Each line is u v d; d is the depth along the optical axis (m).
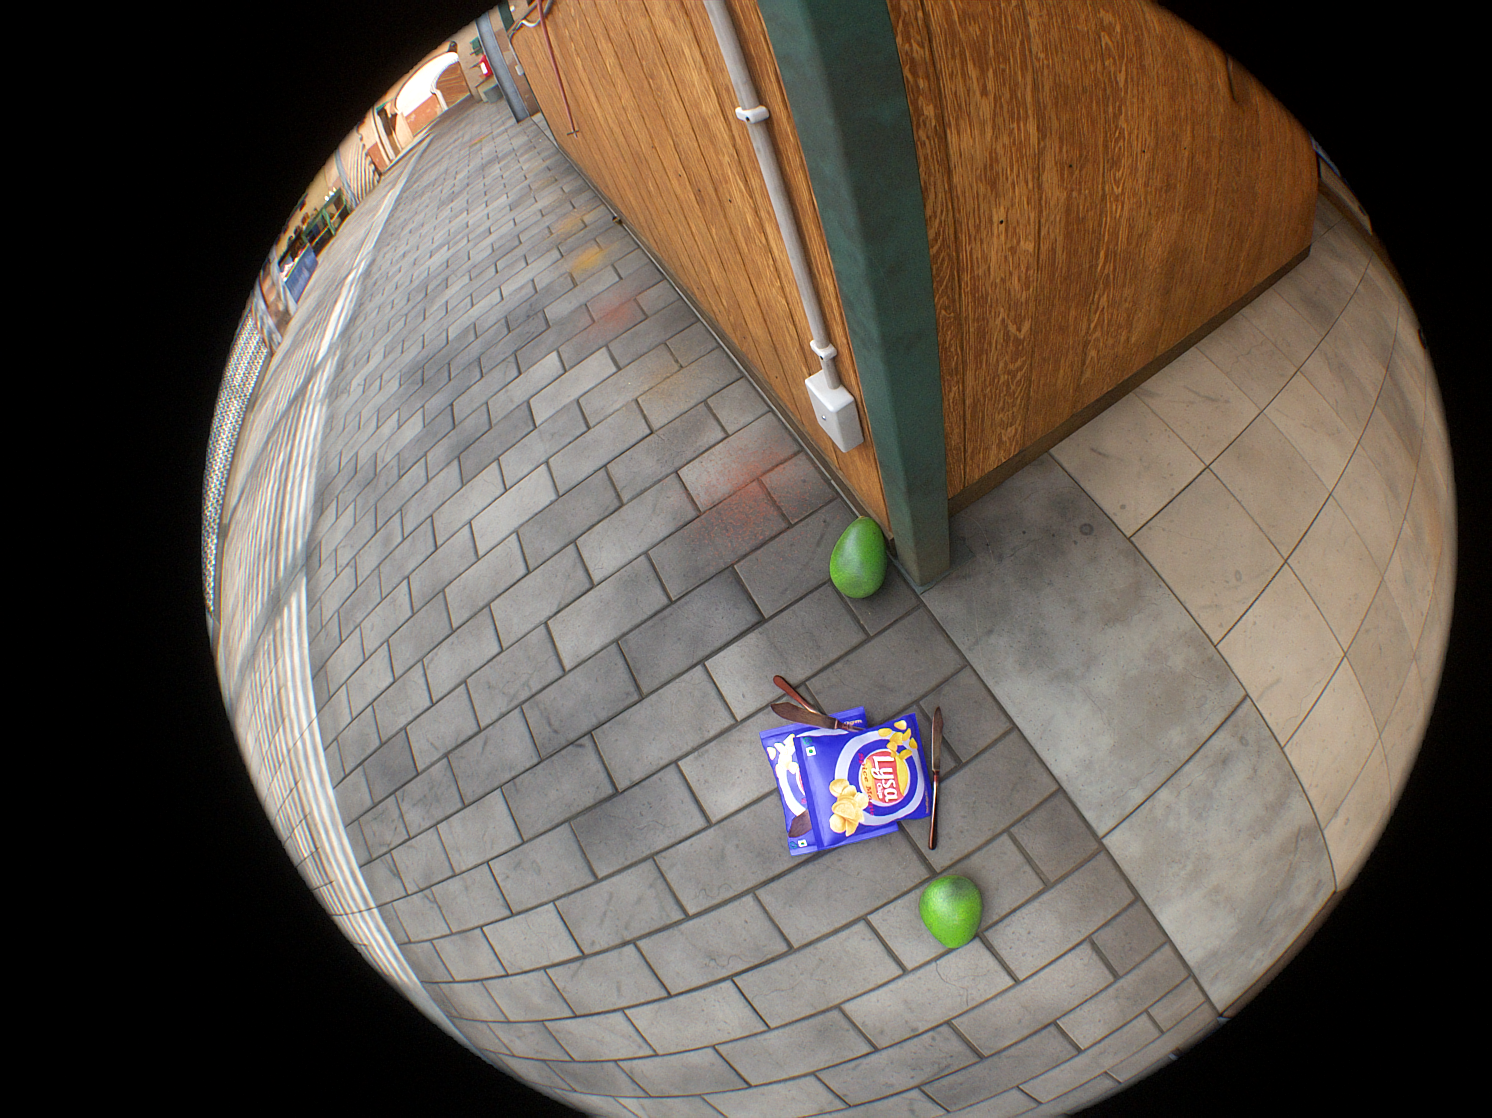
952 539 0.803
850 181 0.285
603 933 0.634
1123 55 0.315
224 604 1.300
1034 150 0.394
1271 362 0.840
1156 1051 0.369
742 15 0.225
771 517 0.876
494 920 0.650
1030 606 0.748
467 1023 0.512
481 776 0.767
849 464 0.752
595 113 0.797
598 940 0.629
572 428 1.044
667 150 0.570
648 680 0.797
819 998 0.560
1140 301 0.667
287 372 1.990
